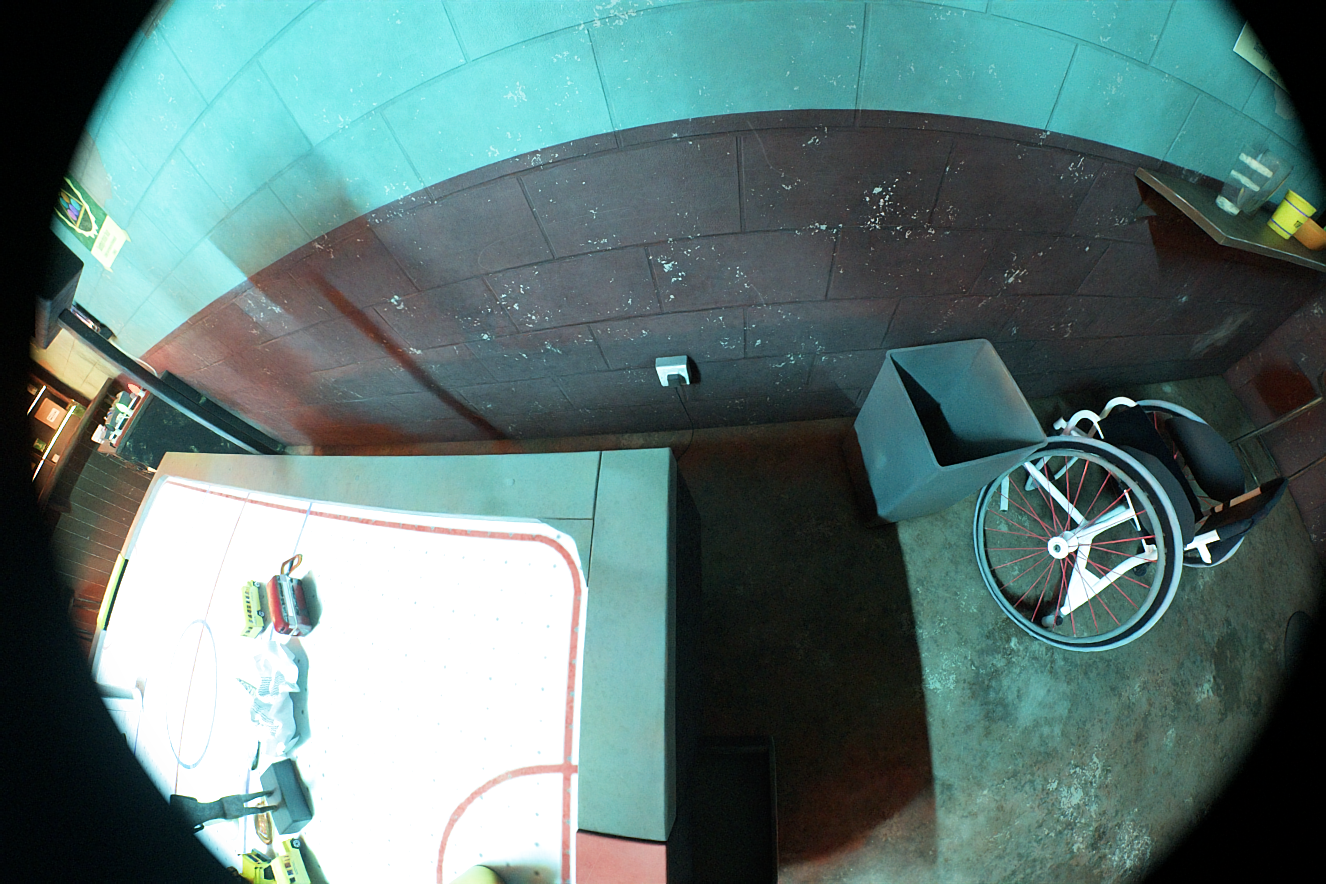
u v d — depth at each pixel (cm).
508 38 36.8
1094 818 38.5
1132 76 29.3
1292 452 60.1
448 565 41.2
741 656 91.8
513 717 30.2
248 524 47.7
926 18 33.4
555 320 87.8
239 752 21.6
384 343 91.3
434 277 73.3
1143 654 60.7
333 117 39.6
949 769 62.4
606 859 19.8
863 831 57.5
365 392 113.7
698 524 69.1
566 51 39.7
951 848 48.5
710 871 32.3
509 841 21.8
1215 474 46.1
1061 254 64.7
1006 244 65.0
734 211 64.2
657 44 39.9
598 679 30.8
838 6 34.3
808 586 100.7
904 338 93.8
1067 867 32.6
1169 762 37.2
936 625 86.8
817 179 58.0
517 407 123.2
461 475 46.5
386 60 35.0
